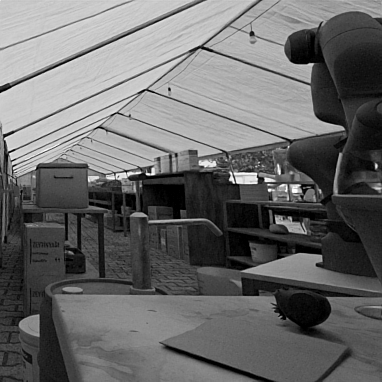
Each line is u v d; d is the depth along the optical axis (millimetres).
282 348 357
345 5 3192
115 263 4498
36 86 2905
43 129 5568
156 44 3247
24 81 2478
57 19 1758
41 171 3173
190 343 365
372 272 877
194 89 5907
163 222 1162
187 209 4534
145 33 2850
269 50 4232
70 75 3005
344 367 325
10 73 2353
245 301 518
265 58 4424
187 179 4599
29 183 20228
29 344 1529
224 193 4567
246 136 7022
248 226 4495
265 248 3906
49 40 2042
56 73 2818
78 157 17860
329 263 956
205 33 4103
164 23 2837
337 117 970
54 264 2468
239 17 3807
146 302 510
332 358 336
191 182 4592
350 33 811
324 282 822
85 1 1663
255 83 5006
